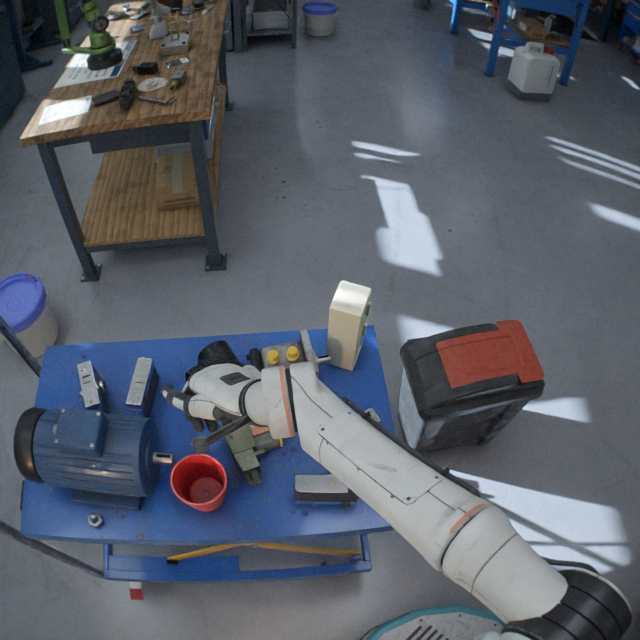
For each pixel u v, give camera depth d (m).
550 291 2.402
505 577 0.378
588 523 1.696
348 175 2.864
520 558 0.386
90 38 1.862
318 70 3.696
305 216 2.640
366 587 1.572
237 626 1.466
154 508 0.983
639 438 1.915
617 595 0.339
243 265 2.422
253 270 2.405
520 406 1.639
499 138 3.220
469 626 1.261
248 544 1.199
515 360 1.552
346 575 1.598
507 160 3.062
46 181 2.820
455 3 4.160
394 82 3.621
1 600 1.397
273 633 1.459
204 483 1.017
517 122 3.384
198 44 2.100
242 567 1.599
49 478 0.883
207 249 2.479
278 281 2.369
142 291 2.308
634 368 2.137
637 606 1.461
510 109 3.499
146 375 1.093
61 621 1.395
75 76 1.941
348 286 1.085
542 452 1.888
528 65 3.360
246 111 3.277
